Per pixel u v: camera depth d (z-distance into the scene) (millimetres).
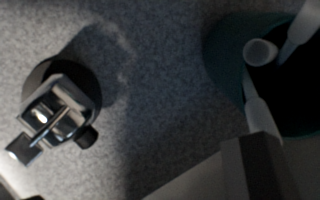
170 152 335
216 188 380
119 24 300
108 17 298
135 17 300
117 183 336
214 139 337
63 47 299
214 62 274
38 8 289
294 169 340
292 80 296
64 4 291
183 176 434
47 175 326
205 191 386
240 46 229
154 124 326
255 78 322
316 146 350
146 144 330
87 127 281
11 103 306
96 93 307
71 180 330
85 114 265
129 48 306
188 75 318
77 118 261
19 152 248
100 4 294
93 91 306
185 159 338
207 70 305
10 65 298
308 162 338
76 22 296
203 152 339
